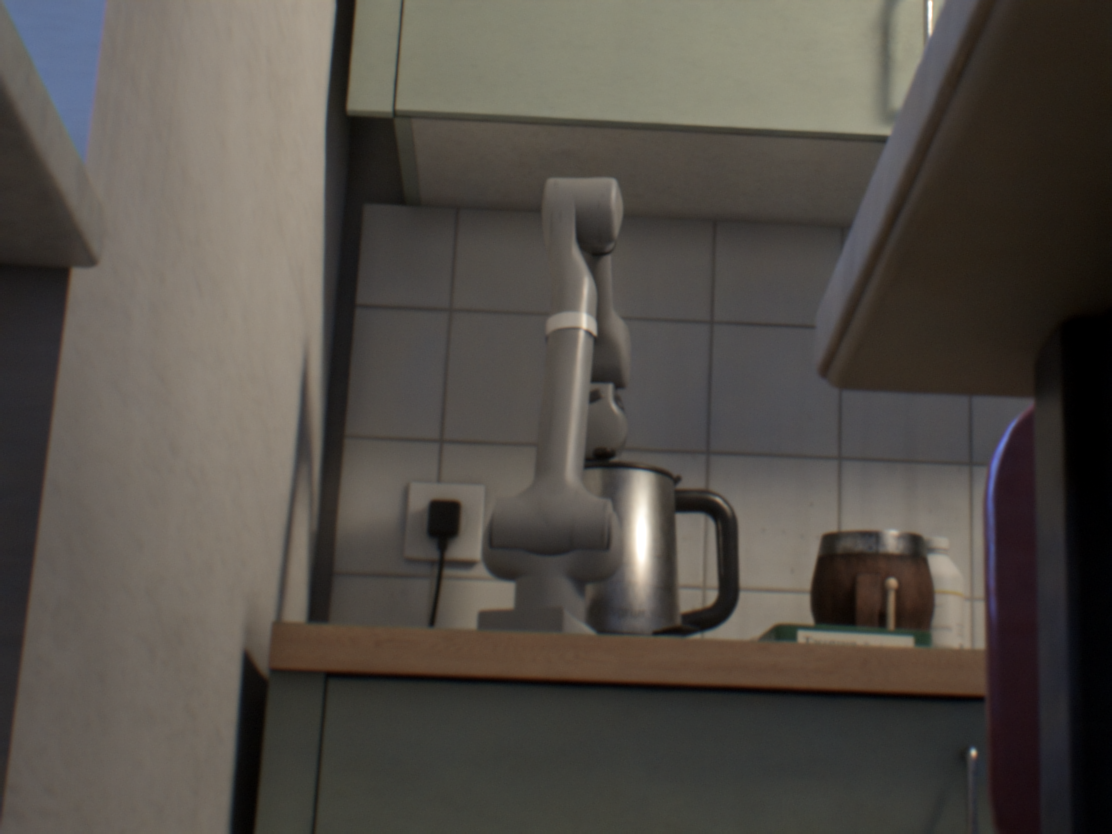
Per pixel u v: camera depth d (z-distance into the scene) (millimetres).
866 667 2212
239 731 2181
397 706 2189
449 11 2693
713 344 2916
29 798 1291
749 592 2816
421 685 2197
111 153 1425
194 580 1853
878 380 596
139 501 1586
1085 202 469
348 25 2862
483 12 2696
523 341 2899
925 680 2212
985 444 2899
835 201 2888
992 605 888
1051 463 542
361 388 2864
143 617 1627
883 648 2219
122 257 1479
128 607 1566
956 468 2886
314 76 2517
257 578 2255
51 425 1297
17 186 1197
